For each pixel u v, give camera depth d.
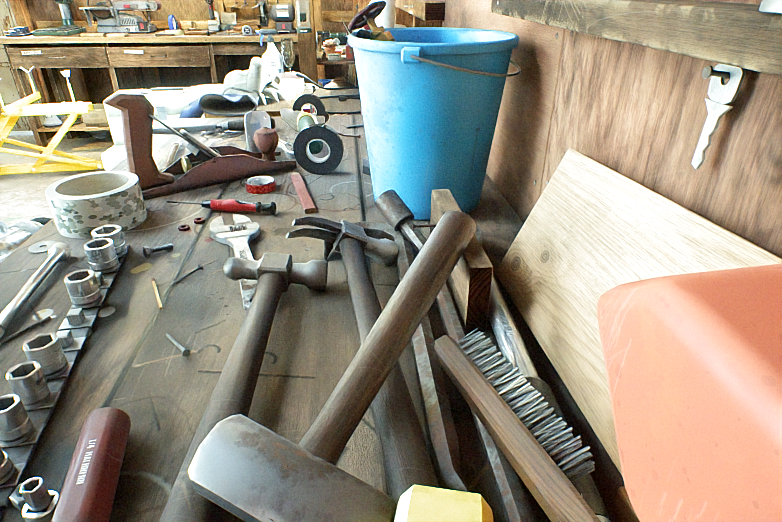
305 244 0.574
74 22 4.068
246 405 0.332
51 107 3.319
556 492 0.242
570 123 0.489
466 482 0.303
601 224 0.373
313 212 0.651
